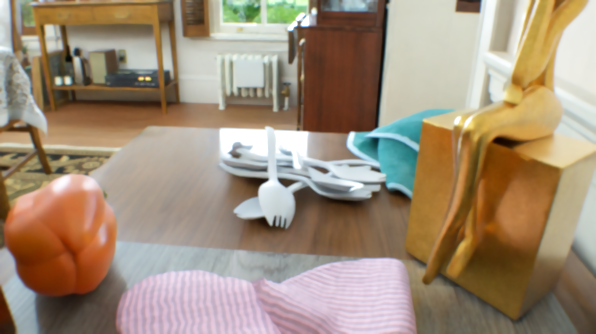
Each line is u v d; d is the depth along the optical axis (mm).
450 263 269
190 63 3457
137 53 3455
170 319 264
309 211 407
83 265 255
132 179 463
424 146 302
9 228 250
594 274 354
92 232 265
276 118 3201
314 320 246
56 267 250
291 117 3229
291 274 317
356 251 349
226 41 3347
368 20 1732
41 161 2168
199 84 3503
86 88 3216
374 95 1846
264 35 3375
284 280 310
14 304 276
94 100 3616
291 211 391
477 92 648
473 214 264
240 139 581
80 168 2308
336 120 1906
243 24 3448
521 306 266
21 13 3362
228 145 560
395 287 271
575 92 369
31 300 280
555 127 271
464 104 1813
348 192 434
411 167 477
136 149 543
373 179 457
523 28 269
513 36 548
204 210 405
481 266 284
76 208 263
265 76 3260
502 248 267
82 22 3004
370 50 1770
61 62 3426
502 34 567
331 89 1851
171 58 3452
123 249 340
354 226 384
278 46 3333
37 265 249
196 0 3137
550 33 240
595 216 358
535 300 281
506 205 258
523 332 263
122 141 2720
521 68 238
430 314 280
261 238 364
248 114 3282
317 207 415
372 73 1808
